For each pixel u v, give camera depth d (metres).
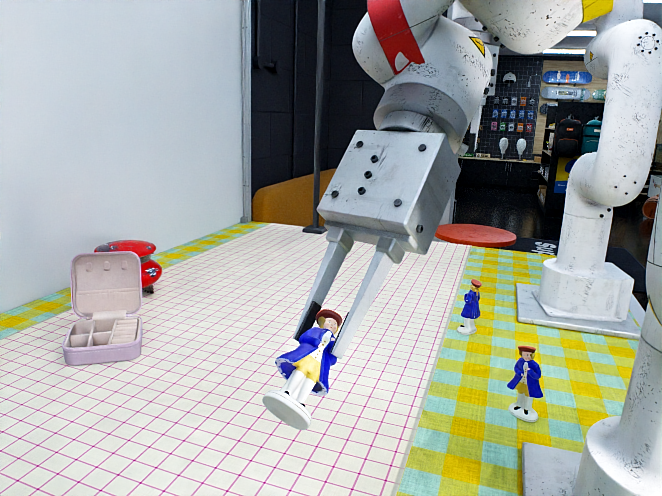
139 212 1.092
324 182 2.801
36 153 0.825
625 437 0.363
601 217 0.809
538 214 6.274
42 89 0.819
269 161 2.532
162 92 1.115
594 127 5.499
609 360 0.708
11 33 0.751
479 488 0.451
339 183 0.390
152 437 0.506
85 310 0.731
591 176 0.740
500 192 8.137
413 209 0.345
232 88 1.397
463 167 8.819
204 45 1.244
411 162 0.364
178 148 1.197
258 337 0.748
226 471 0.462
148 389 0.595
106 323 0.728
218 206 1.403
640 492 0.332
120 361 0.659
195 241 1.294
